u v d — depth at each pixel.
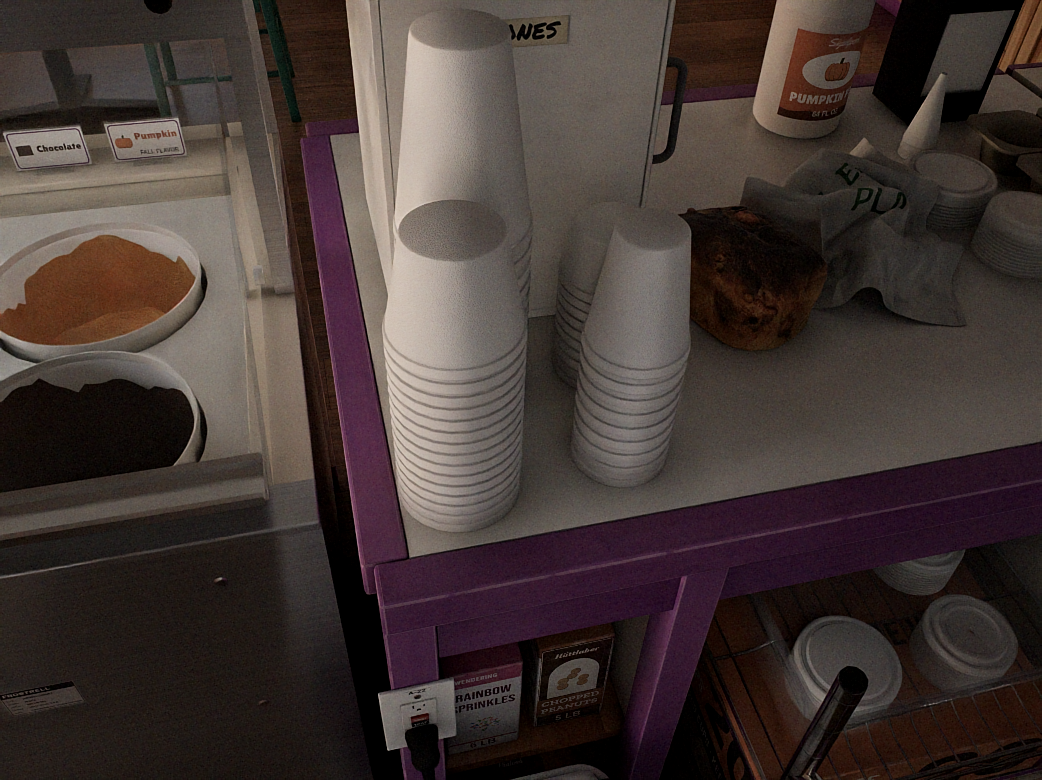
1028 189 1.184
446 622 0.741
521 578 0.726
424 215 0.617
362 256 1.031
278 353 0.968
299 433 0.886
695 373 0.908
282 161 1.368
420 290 0.599
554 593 0.750
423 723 0.860
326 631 0.943
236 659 0.938
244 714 1.018
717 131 1.270
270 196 0.953
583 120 0.812
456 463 0.695
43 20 0.781
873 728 1.022
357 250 1.039
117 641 0.868
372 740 1.553
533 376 0.897
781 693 1.049
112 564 0.781
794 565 0.851
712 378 0.904
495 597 0.733
